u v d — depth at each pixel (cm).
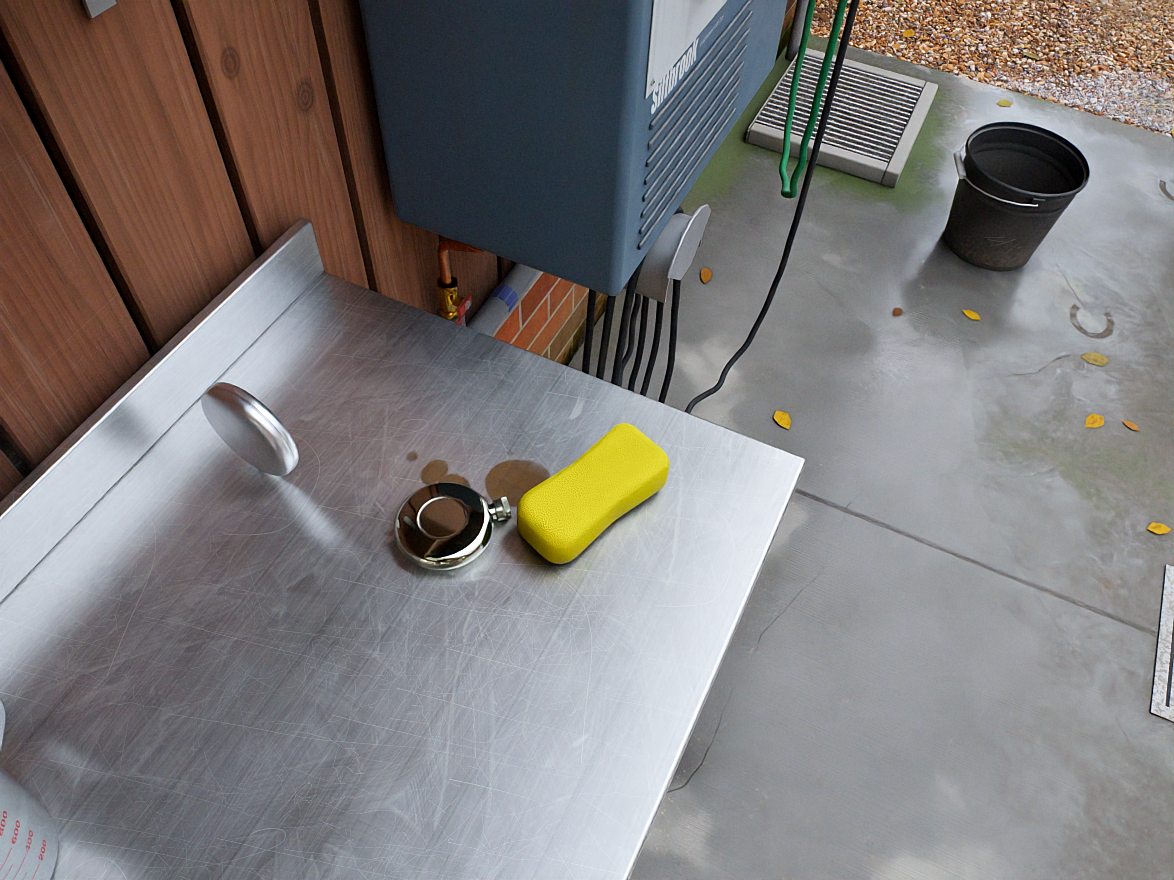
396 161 100.3
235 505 78.6
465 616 72.9
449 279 124.3
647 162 91.4
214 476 80.4
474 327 139.4
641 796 64.8
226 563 75.1
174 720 66.9
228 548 76.0
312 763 65.4
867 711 157.5
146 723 66.7
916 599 171.3
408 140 97.1
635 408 86.8
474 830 63.0
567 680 69.9
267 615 72.4
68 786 63.6
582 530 73.6
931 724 156.4
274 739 66.3
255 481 80.2
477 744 66.7
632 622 73.1
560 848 62.4
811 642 165.2
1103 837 145.3
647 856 141.9
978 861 142.7
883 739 154.5
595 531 75.5
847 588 172.3
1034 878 141.3
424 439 83.7
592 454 77.7
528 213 97.0
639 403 87.2
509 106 87.6
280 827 62.6
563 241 97.8
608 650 71.6
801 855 142.6
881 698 159.0
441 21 83.8
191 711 67.4
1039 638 167.0
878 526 181.1
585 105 83.5
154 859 60.9
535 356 90.4
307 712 67.7
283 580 74.3
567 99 83.9
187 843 61.7
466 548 74.3
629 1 74.0
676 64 88.7
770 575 173.5
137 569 74.5
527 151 90.7
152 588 73.5
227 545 76.2
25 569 73.2
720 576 75.9
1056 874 141.7
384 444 83.2
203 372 84.8
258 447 74.3
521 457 82.8
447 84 89.0
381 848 62.0
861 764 151.8
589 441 84.2
